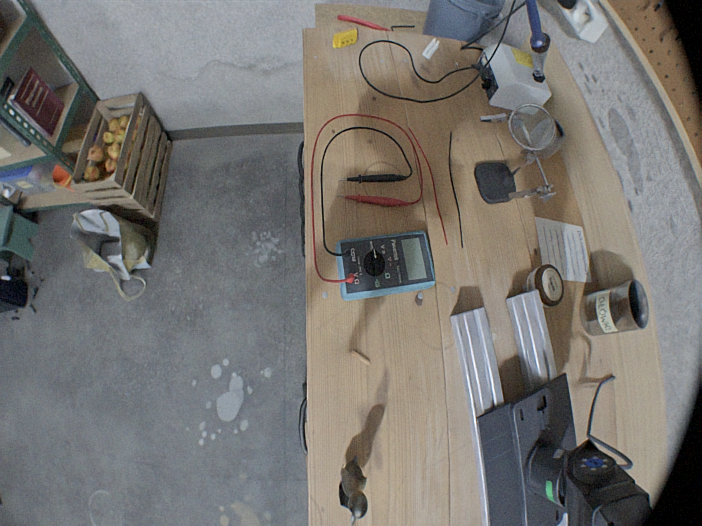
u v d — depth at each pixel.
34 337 1.199
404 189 0.433
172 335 1.223
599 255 0.374
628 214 0.311
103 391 1.132
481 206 0.424
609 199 0.348
